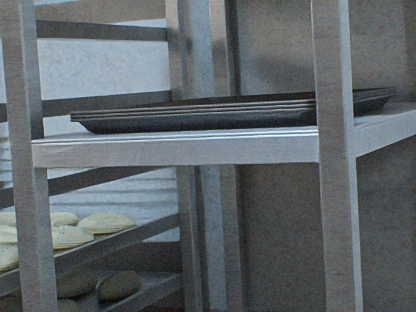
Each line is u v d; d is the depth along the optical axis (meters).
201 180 1.640
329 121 0.893
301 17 1.537
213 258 1.646
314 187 1.558
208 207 1.640
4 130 1.797
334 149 0.893
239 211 1.592
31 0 1.040
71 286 1.553
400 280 1.515
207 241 1.647
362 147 0.945
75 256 1.297
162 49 1.645
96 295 1.571
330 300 0.910
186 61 1.587
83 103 1.326
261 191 1.597
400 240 1.508
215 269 1.647
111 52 1.686
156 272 1.639
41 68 1.750
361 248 1.536
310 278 1.577
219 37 1.563
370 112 1.192
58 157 1.021
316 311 1.579
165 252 1.683
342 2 0.884
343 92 0.885
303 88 1.548
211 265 1.649
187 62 1.628
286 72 1.557
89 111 1.055
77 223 1.625
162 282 1.558
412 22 1.466
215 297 1.652
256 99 1.387
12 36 1.028
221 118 1.002
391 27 1.480
